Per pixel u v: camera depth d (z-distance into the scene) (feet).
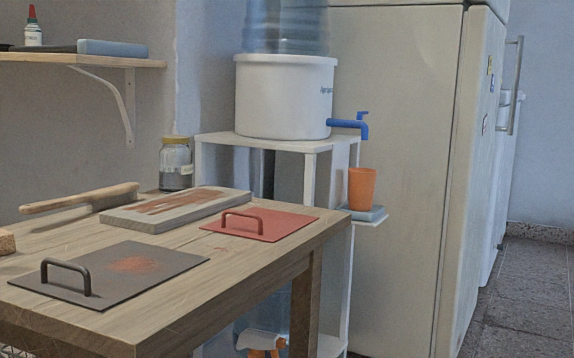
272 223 2.999
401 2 4.715
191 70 4.361
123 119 4.412
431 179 4.818
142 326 1.745
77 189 4.877
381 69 4.881
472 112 4.579
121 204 3.326
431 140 4.769
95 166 4.733
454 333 4.952
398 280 5.097
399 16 4.740
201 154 4.402
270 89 4.171
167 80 4.241
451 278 4.865
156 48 4.245
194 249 2.533
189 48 4.304
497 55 5.452
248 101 4.282
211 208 3.169
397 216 5.011
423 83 4.729
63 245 2.509
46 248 2.461
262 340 3.173
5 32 5.012
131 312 1.843
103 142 4.648
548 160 9.914
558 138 9.787
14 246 2.368
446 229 4.861
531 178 10.089
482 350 5.829
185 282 2.129
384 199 5.045
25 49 3.901
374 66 4.906
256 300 2.665
